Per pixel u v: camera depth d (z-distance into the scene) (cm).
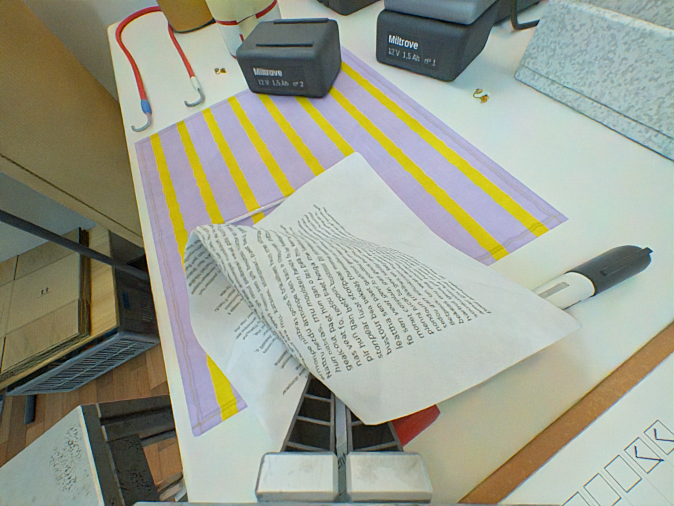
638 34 17.5
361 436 9.6
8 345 65.9
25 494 19.9
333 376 9.3
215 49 39.7
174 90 36.0
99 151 50.1
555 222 18.4
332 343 9.5
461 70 26.5
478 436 13.9
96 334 67.8
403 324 9.5
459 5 22.0
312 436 9.8
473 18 22.2
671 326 14.4
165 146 30.2
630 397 13.3
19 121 40.4
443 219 20.0
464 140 23.3
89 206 56.1
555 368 14.7
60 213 81.3
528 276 17.2
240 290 11.9
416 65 27.7
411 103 26.7
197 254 15.8
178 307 20.3
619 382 13.7
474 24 23.2
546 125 22.6
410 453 8.0
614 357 14.5
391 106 27.0
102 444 21.7
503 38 29.2
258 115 29.9
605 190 19.0
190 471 15.3
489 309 11.1
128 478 21.7
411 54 27.2
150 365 94.7
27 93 39.5
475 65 27.9
